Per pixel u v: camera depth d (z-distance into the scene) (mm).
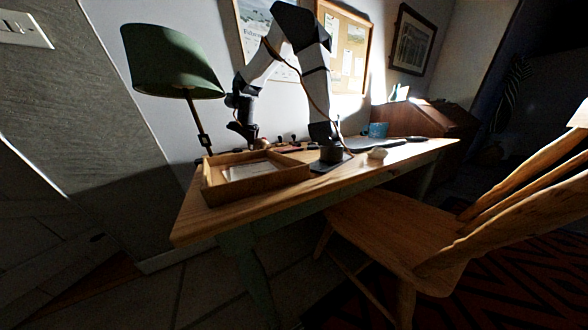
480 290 537
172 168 576
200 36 483
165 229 644
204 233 166
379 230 425
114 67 416
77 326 497
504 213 159
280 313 504
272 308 390
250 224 245
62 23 352
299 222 960
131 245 598
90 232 680
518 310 478
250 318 495
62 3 343
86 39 376
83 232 666
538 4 1188
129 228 573
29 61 348
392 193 625
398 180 1049
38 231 558
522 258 646
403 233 408
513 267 610
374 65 940
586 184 113
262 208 197
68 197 461
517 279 566
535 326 440
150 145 516
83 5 358
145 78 294
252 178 217
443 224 431
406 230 417
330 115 318
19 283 503
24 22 324
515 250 685
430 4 1003
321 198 323
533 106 1887
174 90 441
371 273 616
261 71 372
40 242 560
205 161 338
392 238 393
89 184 473
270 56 335
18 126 371
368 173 315
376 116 1045
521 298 508
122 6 387
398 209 519
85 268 668
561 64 1669
